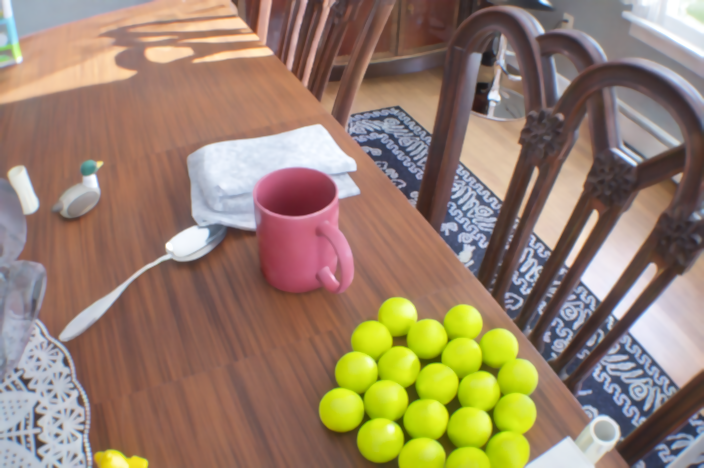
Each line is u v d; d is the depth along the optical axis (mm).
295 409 434
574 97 543
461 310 475
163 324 495
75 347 466
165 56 988
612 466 387
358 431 420
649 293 482
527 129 593
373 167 702
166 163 700
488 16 601
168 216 616
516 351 454
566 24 2444
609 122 516
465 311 474
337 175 672
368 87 2603
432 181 714
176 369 458
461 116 667
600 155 524
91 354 462
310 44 1027
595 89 518
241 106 822
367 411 414
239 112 807
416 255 579
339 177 672
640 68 470
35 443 383
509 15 580
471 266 1672
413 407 404
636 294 1593
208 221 585
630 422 1230
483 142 2250
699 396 409
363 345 453
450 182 711
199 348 477
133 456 388
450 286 546
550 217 1880
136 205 631
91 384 437
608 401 1286
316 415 431
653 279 478
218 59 969
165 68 942
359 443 388
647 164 482
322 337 493
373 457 381
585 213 552
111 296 503
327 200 536
